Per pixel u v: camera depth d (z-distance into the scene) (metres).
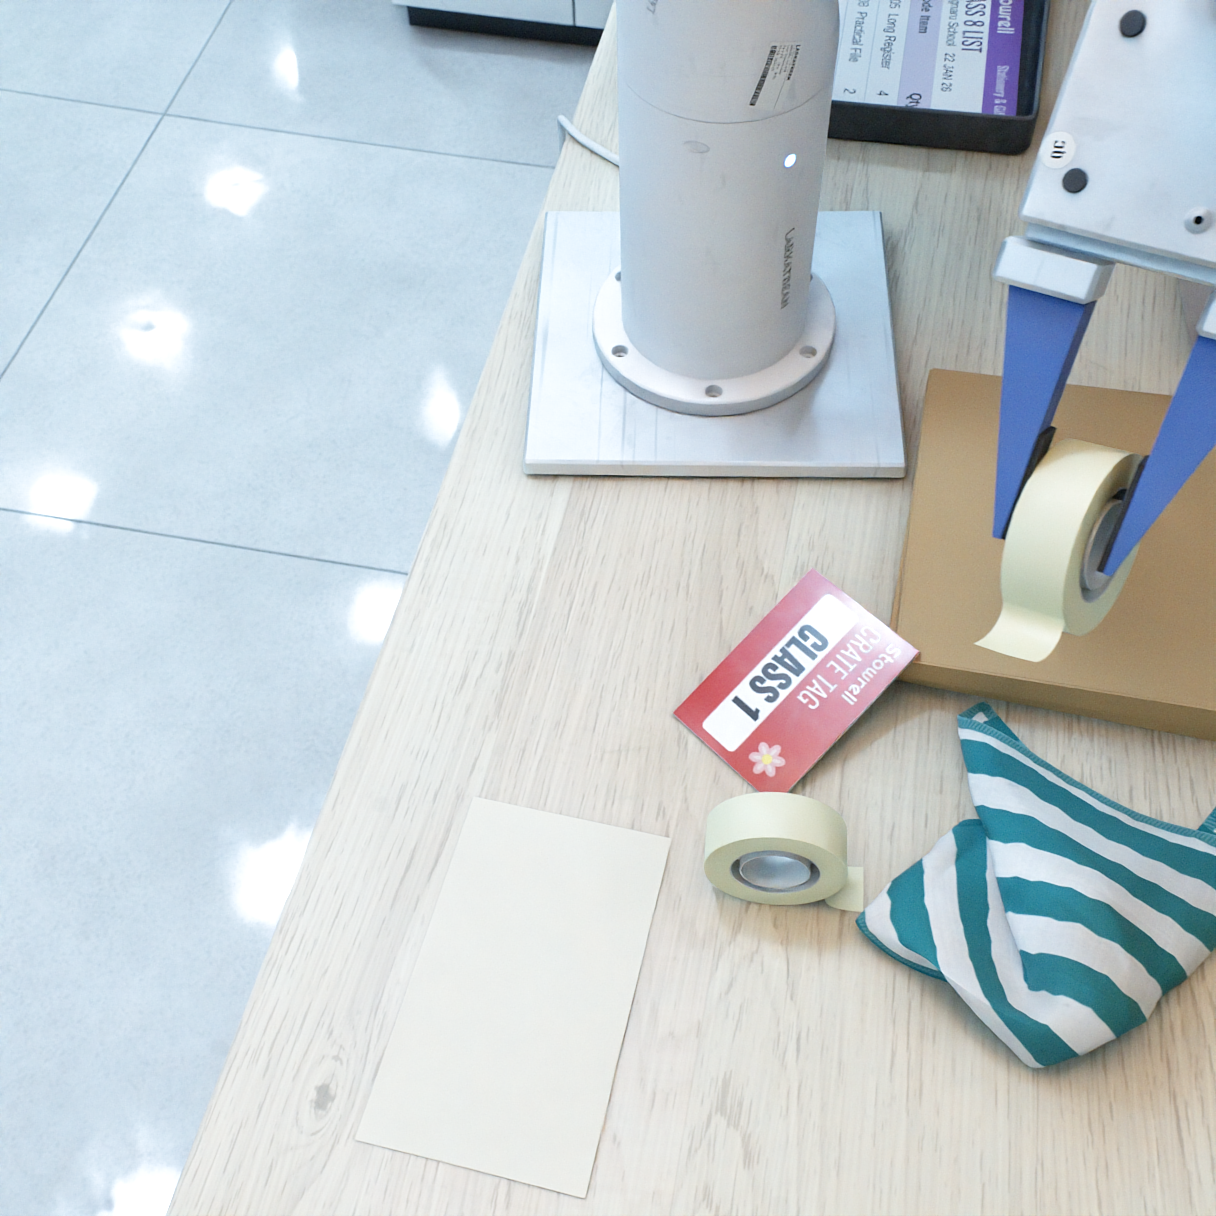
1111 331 0.790
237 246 2.228
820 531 0.715
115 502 1.934
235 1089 0.562
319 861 0.616
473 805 0.629
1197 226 0.390
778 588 0.695
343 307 2.147
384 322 2.127
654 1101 0.555
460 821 0.626
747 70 0.613
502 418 0.765
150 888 1.608
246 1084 0.563
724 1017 0.573
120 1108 1.472
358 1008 0.579
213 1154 0.549
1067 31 0.946
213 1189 0.542
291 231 2.246
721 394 0.747
